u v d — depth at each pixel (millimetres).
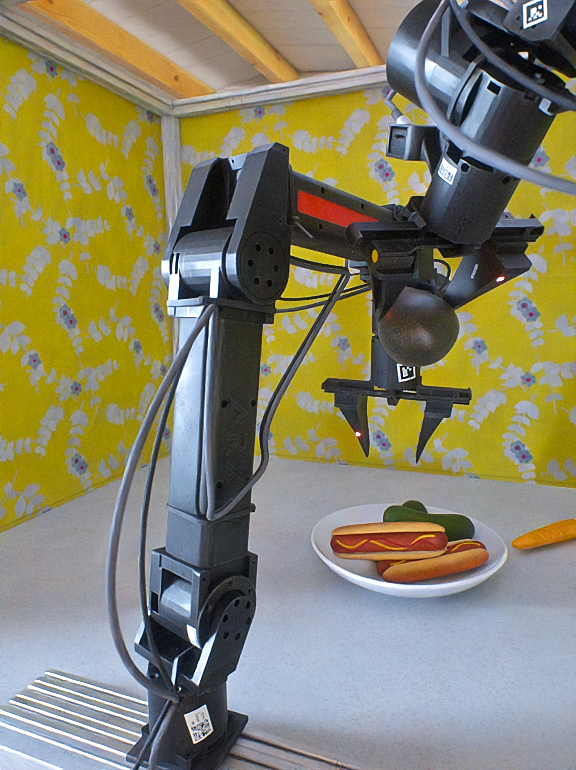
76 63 967
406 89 384
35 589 721
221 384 403
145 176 1201
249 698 519
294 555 804
